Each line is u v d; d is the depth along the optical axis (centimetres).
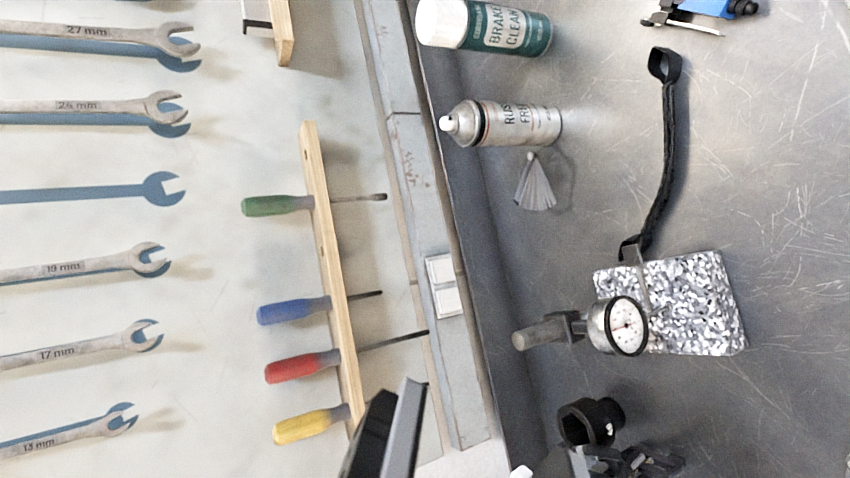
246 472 54.9
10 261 49.1
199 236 58.8
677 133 47.8
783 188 39.6
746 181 42.2
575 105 60.3
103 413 49.7
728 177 43.7
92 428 46.2
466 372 71.3
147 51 61.2
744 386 44.6
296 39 72.8
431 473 68.5
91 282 52.1
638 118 51.9
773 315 41.5
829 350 37.9
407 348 69.0
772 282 41.2
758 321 42.7
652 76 49.7
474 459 72.5
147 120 59.1
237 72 66.7
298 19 73.9
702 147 45.6
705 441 49.0
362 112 75.5
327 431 60.5
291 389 59.6
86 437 46.0
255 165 64.6
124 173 56.4
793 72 37.9
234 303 58.8
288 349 60.7
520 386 74.9
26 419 46.6
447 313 71.6
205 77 64.2
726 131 43.3
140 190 56.8
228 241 60.3
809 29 36.6
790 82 38.2
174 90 61.7
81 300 51.2
